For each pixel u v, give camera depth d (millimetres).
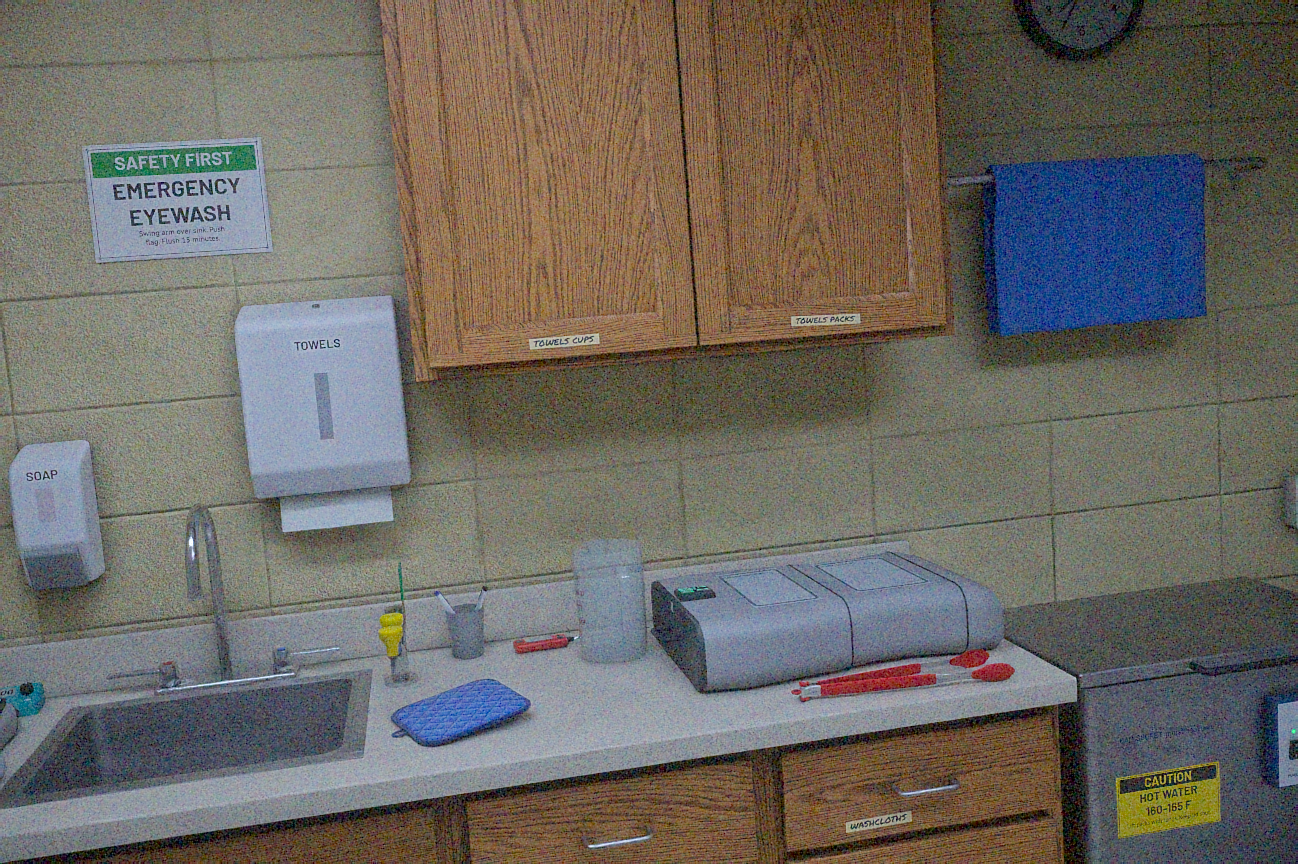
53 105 2084
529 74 1923
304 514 2169
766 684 1922
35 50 2070
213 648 2198
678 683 1969
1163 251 2362
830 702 1825
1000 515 2503
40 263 2102
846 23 2016
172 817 1605
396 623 1903
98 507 2157
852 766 1821
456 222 1921
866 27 2023
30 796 1687
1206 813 2069
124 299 2134
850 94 2028
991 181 2305
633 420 2333
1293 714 2050
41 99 2079
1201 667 2004
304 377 2094
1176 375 2553
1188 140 2509
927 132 2052
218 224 2150
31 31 2066
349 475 2136
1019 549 2518
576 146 1947
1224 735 2063
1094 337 2508
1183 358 2552
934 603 1980
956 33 2390
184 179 2132
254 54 2139
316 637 2232
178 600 2198
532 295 1955
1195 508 2591
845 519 2437
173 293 2149
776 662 1900
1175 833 2061
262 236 2167
